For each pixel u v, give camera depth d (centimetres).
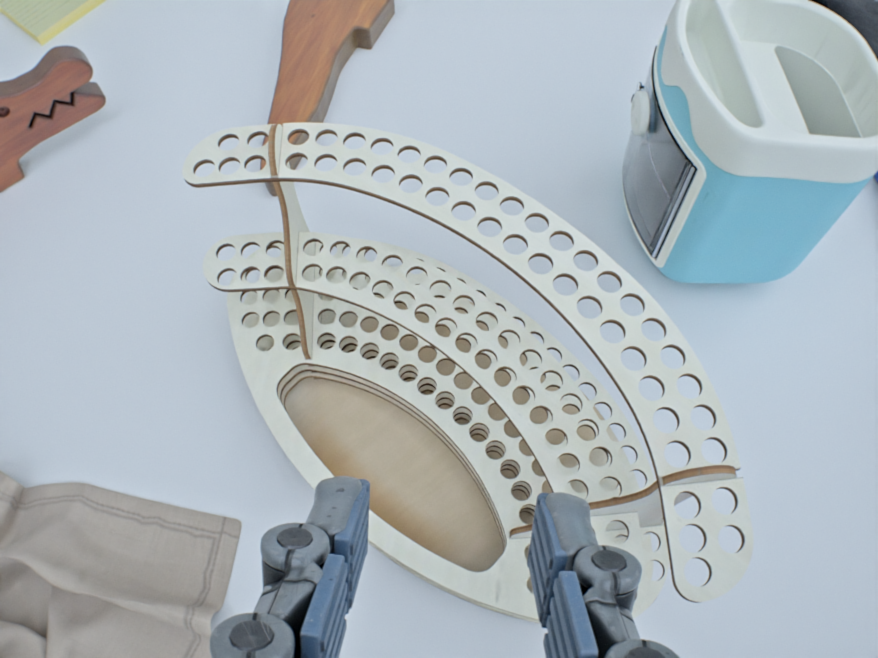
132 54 44.8
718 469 19.6
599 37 45.0
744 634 28.3
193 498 31.2
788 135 24.6
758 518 30.7
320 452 31.8
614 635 12.1
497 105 42.0
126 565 29.2
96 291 36.2
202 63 44.1
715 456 32.1
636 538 23.7
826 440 32.3
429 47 44.4
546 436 32.1
